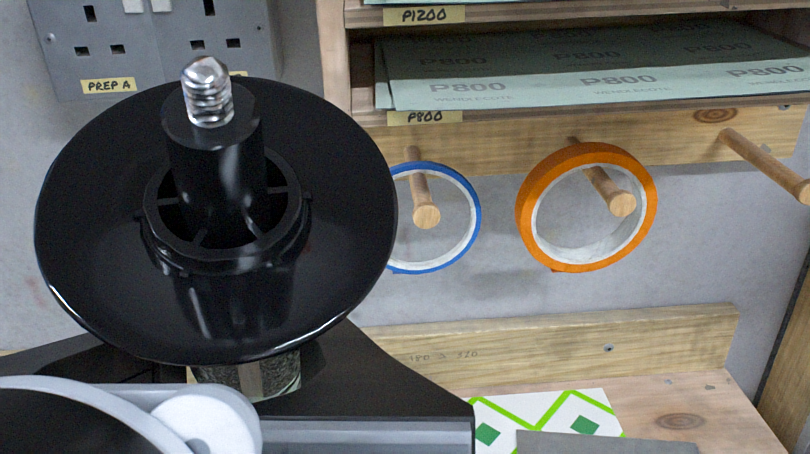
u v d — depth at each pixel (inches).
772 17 15.44
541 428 21.34
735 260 21.96
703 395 22.51
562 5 10.78
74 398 3.08
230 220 4.77
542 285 21.99
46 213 4.78
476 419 21.79
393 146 18.01
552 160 16.61
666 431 21.17
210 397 3.23
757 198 20.70
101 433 2.88
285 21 16.89
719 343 22.87
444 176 16.54
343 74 11.16
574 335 22.22
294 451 3.90
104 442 2.84
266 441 4.04
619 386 23.05
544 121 17.91
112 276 4.61
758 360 24.55
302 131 5.66
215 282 4.78
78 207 4.89
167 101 4.27
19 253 20.03
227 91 4.08
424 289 21.75
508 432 21.25
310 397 4.54
